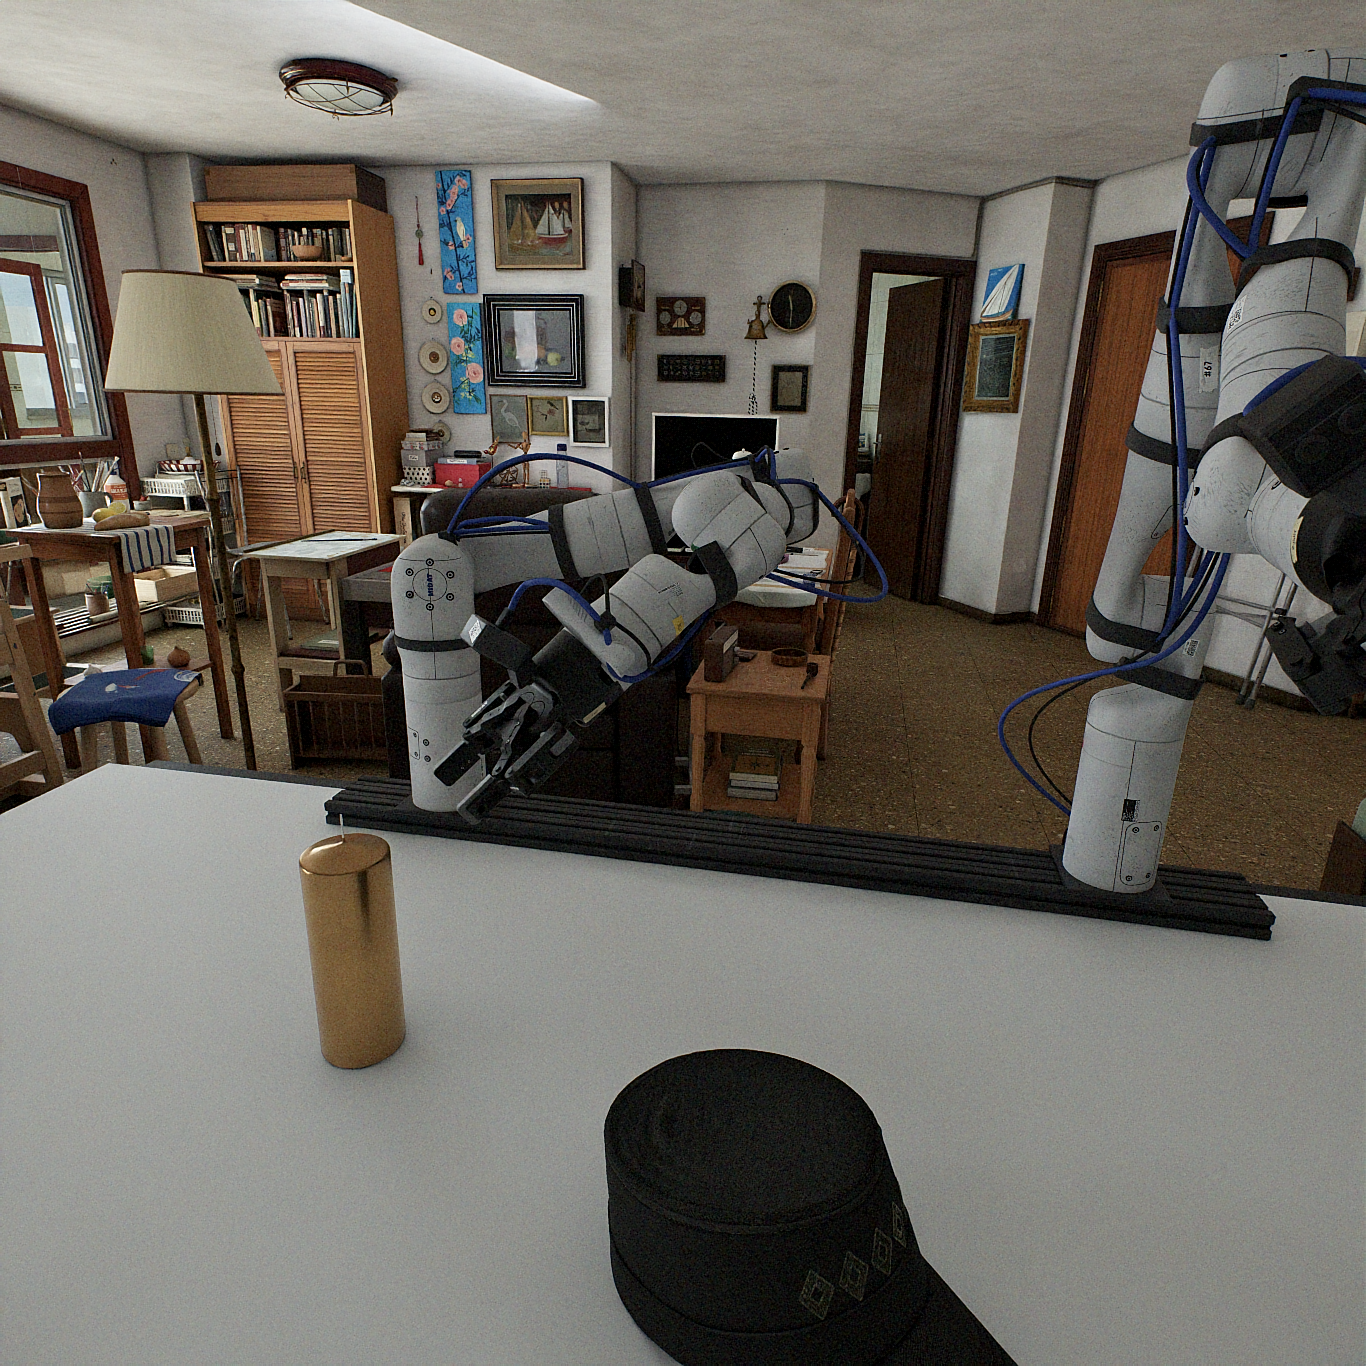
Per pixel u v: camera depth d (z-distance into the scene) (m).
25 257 6.577
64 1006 0.797
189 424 5.117
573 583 2.429
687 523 0.761
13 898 0.961
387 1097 0.700
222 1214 0.601
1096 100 3.554
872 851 1.028
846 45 3.031
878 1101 0.705
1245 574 4.229
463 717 1.065
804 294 5.049
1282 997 0.842
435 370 5.079
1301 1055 0.768
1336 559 0.417
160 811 1.158
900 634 5.218
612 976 0.848
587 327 4.853
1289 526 0.455
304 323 4.733
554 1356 0.517
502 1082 0.717
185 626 5.076
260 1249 0.578
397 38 3.058
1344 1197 0.634
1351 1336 0.541
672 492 1.030
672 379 5.346
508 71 3.340
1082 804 0.952
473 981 0.837
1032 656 4.822
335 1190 0.619
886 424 6.176
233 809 1.167
